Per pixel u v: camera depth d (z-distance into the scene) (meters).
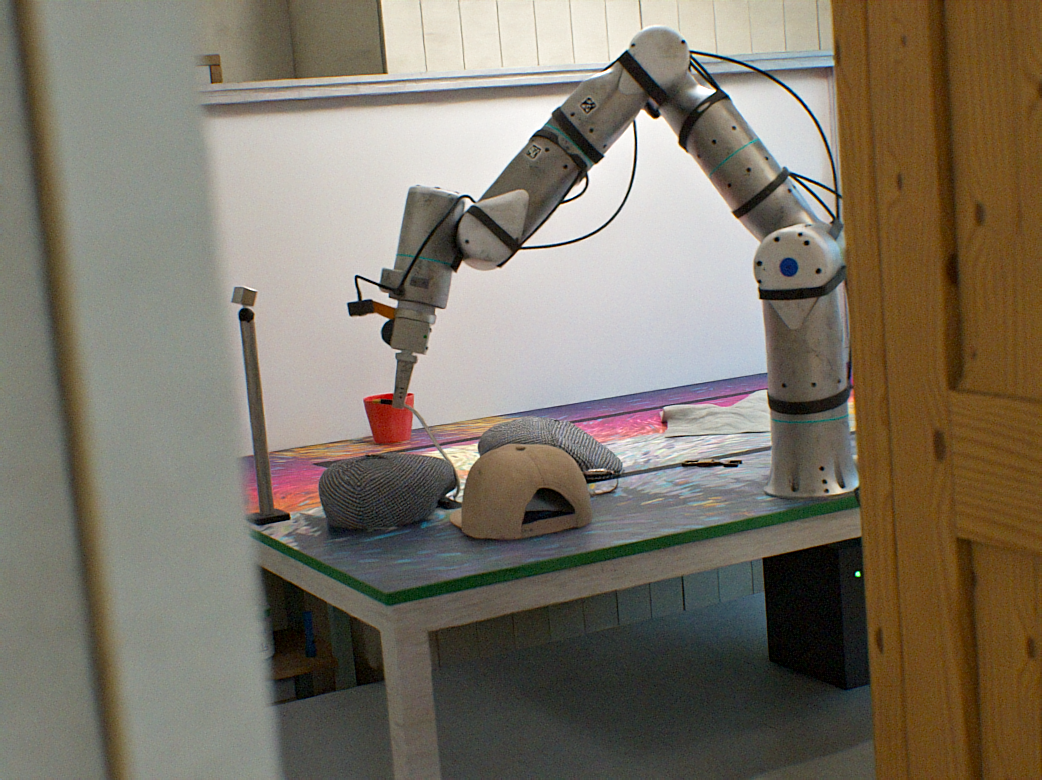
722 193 2.690
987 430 1.815
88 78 0.736
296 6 4.119
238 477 0.782
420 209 2.706
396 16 3.675
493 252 2.593
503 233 2.590
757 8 4.106
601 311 3.859
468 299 3.699
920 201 1.865
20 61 0.774
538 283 3.777
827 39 4.209
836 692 3.281
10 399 0.769
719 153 2.660
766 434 3.214
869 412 2.082
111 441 0.754
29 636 0.782
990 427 1.810
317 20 4.005
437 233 2.704
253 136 3.443
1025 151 1.733
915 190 1.870
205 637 0.781
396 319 2.713
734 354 4.041
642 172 3.880
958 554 1.895
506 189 2.611
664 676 3.473
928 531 1.931
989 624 1.887
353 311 2.725
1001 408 1.789
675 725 3.170
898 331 1.932
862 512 2.122
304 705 3.485
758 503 2.600
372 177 3.571
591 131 2.617
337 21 3.891
